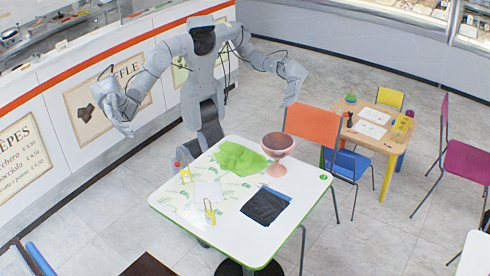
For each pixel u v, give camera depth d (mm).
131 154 2894
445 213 2260
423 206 2336
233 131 3158
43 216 2269
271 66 1854
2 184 1857
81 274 1937
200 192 1486
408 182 2548
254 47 4762
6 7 3179
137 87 1500
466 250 1154
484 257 1110
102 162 2595
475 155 2070
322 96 3622
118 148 2695
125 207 2431
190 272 1997
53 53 2007
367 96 3614
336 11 4025
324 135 1955
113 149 2653
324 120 1928
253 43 4890
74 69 2115
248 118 3320
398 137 2132
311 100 3560
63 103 2133
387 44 3868
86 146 2418
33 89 1890
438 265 1915
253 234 1305
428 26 3419
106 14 3907
